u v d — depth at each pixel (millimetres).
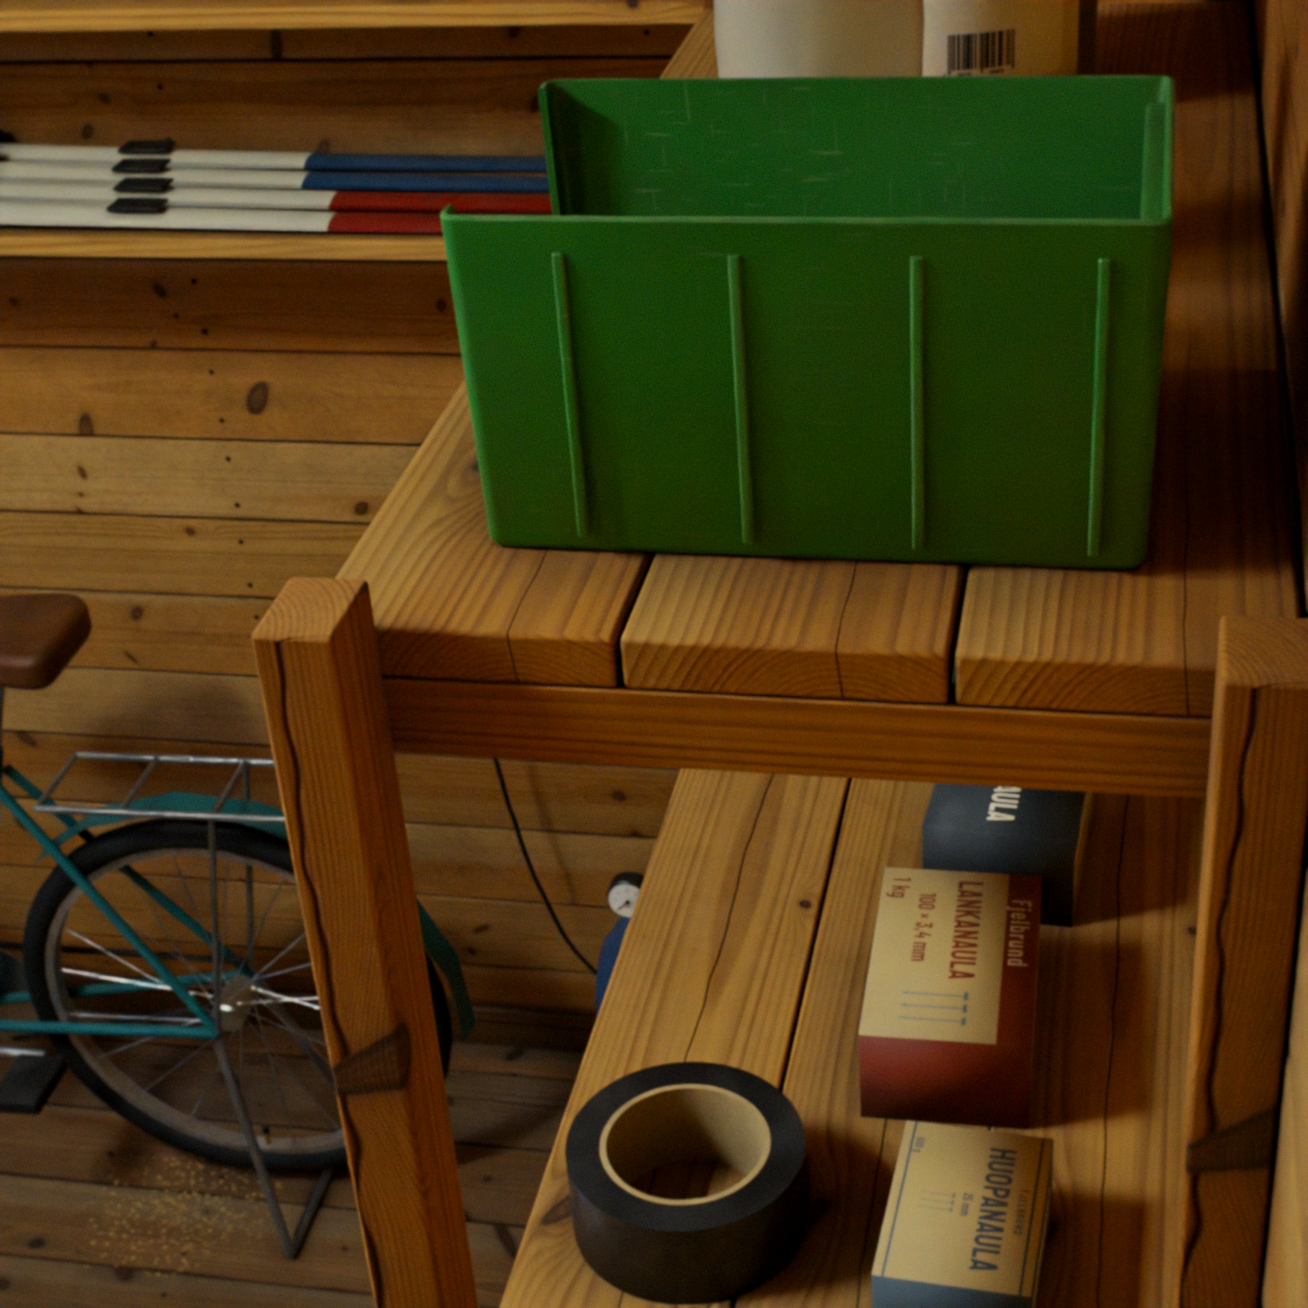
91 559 3023
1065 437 728
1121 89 810
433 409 2798
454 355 2755
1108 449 727
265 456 2884
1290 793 668
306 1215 3033
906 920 1192
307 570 2962
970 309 710
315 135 2636
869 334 722
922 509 749
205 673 3093
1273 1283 733
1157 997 1209
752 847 1351
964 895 1207
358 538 2920
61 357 2867
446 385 2777
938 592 748
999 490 743
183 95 2643
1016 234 694
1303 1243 637
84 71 2652
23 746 3222
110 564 3021
